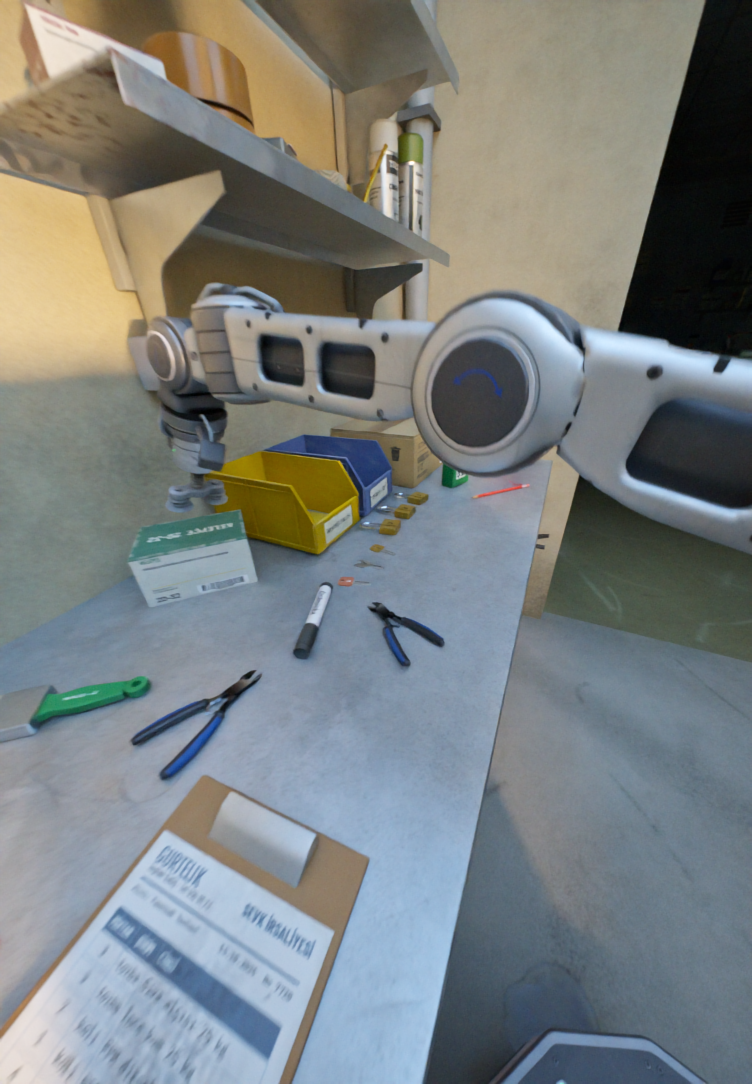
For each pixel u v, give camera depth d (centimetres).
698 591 185.6
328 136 78.6
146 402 55.3
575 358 16.9
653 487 17.4
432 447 22.6
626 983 74.3
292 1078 18.0
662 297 556.0
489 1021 70.6
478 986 74.4
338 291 92.5
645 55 83.8
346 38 65.6
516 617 47.5
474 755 32.0
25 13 28.5
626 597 182.6
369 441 81.8
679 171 459.8
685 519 17.2
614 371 16.3
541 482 90.7
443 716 35.3
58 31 29.4
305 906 23.4
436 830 27.2
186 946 21.9
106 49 25.5
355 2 58.7
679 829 97.1
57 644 45.0
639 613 172.0
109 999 20.2
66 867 25.7
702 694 133.0
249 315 27.8
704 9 228.9
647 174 92.1
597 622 167.3
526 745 117.9
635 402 16.4
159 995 20.3
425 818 27.9
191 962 21.3
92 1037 19.1
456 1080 65.0
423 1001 20.2
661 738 118.9
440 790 29.5
